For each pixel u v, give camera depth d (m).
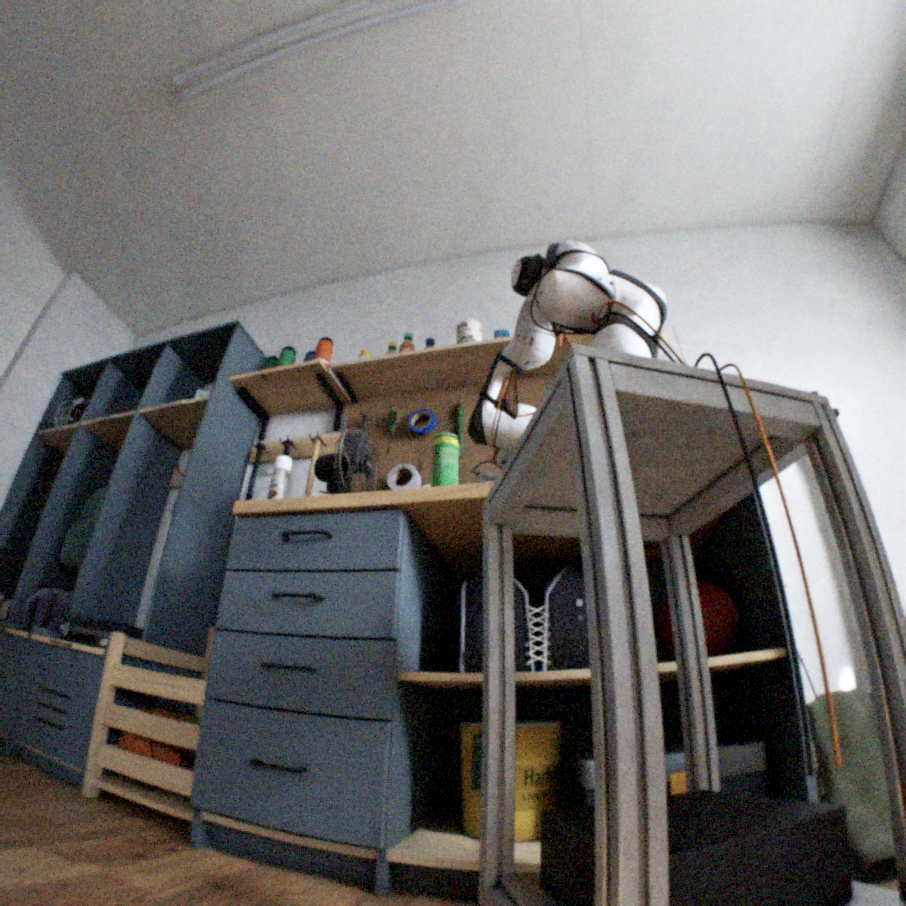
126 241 2.313
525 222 2.253
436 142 1.903
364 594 1.023
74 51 1.390
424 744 1.056
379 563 1.053
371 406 2.031
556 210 2.178
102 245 2.319
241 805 0.828
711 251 2.064
